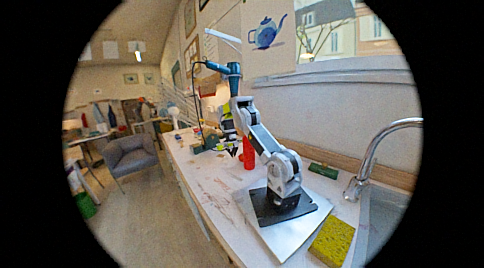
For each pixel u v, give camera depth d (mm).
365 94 343
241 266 179
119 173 1241
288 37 252
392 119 292
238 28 702
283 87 600
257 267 176
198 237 885
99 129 1934
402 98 253
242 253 204
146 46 2516
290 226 241
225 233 250
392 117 290
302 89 527
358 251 161
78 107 2473
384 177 319
